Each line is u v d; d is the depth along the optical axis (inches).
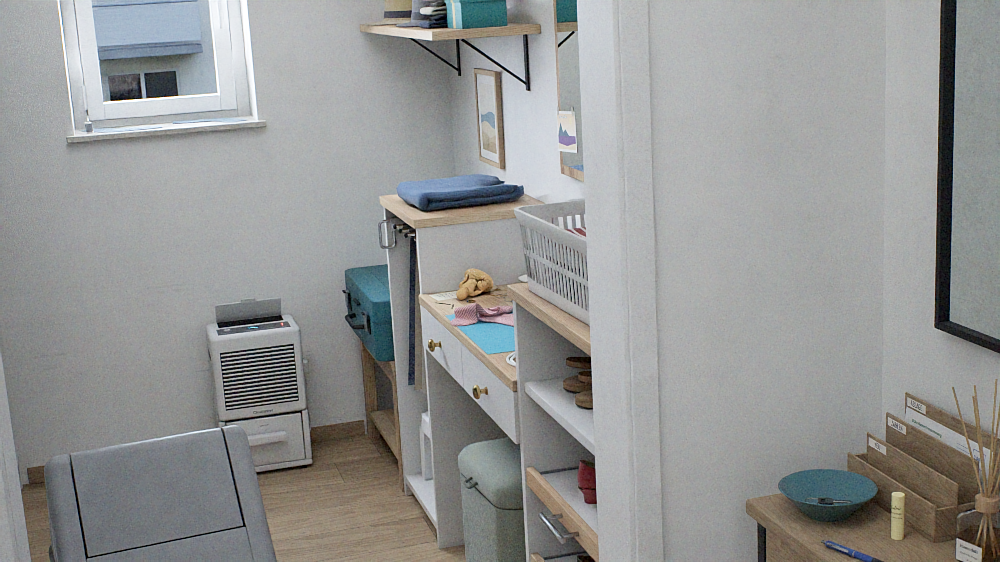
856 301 83.69
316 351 186.42
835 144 81.04
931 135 77.24
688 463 82.57
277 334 173.87
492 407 119.54
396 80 181.97
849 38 79.87
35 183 171.25
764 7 77.89
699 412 82.07
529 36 147.52
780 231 81.15
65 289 174.98
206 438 91.91
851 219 82.40
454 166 186.76
